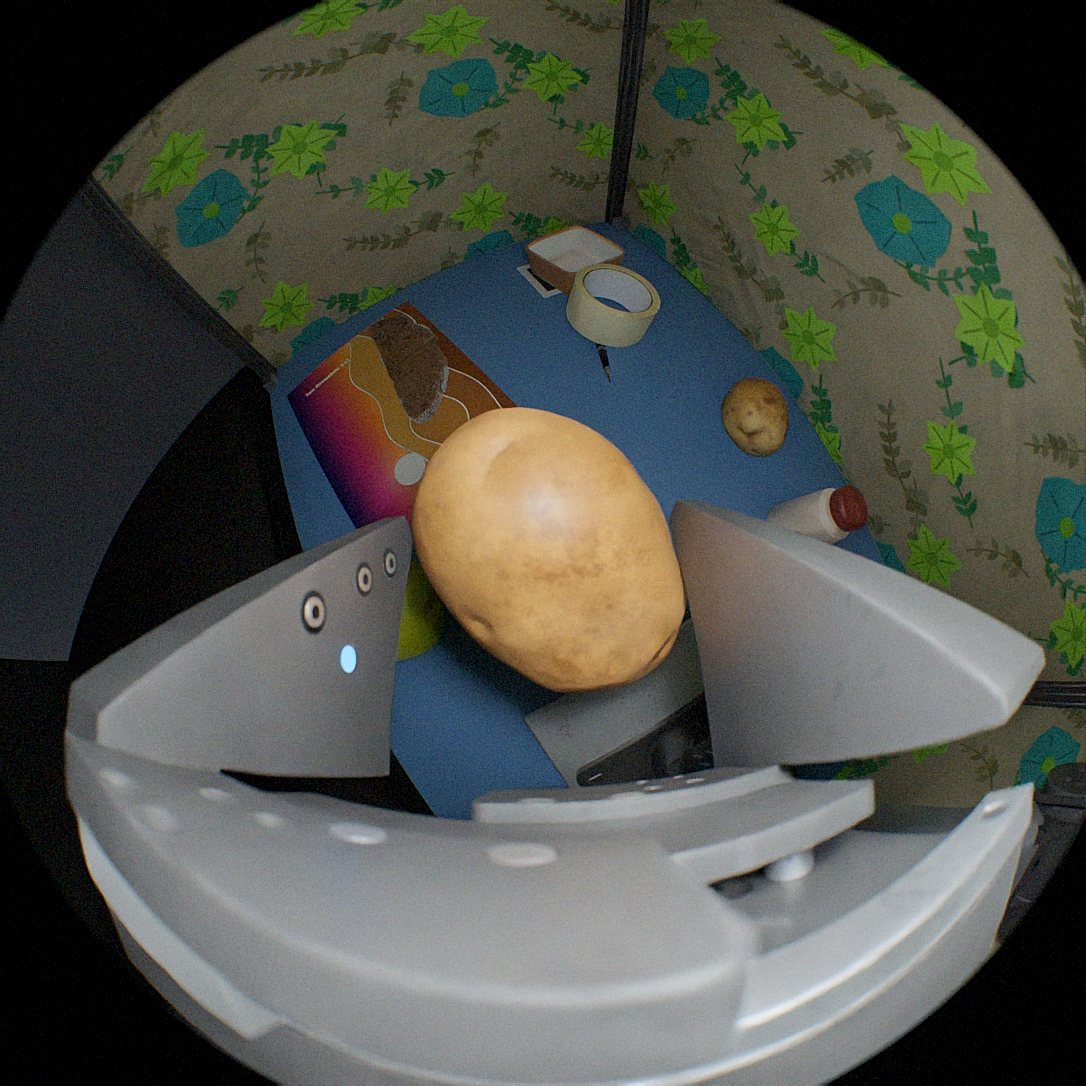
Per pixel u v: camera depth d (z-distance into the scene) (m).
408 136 0.168
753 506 0.333
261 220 0.168
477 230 0.350
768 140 0.123
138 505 1.172
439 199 0.276
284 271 0.250
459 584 0.093
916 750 0.209
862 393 0.252
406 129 0.157
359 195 0.216
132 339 0.565
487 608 0.092
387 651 0.085
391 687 0.084
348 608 0.068
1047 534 0.076
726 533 0.069
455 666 0.315
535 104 0.171
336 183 0.184
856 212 0.120
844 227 0.144
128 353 0.592
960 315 0.095
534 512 0.081
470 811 0.292
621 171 0.301
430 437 0.348
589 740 0.294
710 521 0.077
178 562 1.110
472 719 0.307
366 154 0.167
